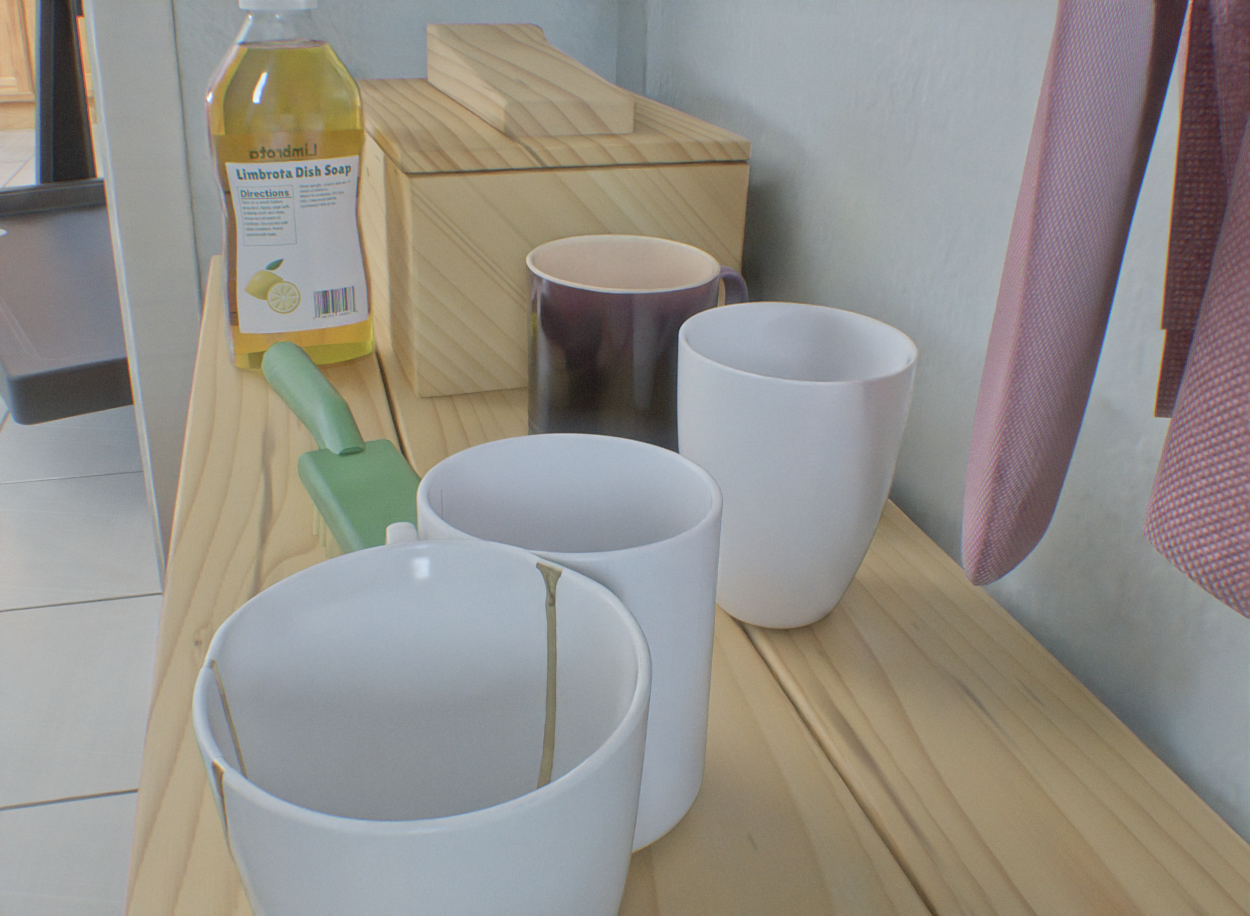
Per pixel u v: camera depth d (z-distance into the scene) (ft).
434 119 2.141
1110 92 0.705
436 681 0.928
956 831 1.096
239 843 0.688
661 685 0.959
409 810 0.956
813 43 1.942
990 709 1.270
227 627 0.791
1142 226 1.225
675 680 0.970
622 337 1.617
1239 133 0.707
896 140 1.708
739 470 1.265
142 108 2.755
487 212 1.932
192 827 1.065
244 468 1.753
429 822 0.627
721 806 1.119
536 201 1.953
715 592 1.012
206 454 1.793
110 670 3.821
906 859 1.066
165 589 1.440
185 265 2.932
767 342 1.454
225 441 1.839
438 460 1.801
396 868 0.636
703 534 0.947
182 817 1.076
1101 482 1.326
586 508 1.157
